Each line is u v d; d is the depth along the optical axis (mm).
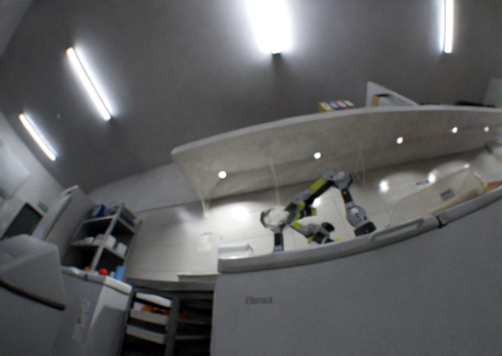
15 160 1786
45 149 2182
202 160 1539
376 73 1752
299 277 413
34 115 1682
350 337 274
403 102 1250
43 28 819
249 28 1476
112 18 1129
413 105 1208
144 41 1439
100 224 1724
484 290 184
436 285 268
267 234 1447
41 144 2079
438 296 248
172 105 2101
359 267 383
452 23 915
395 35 1330
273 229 960
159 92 1945
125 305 721
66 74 1433
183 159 1520
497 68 1001
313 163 1593
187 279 728
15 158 1784
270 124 1379
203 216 1772
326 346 276
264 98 2109
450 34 1009
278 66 1805
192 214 1832
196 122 2318
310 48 1627
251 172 1660
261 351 301
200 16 1336
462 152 1378
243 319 366
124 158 2674
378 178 1538
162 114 2180
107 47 1370
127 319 615
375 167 1629
